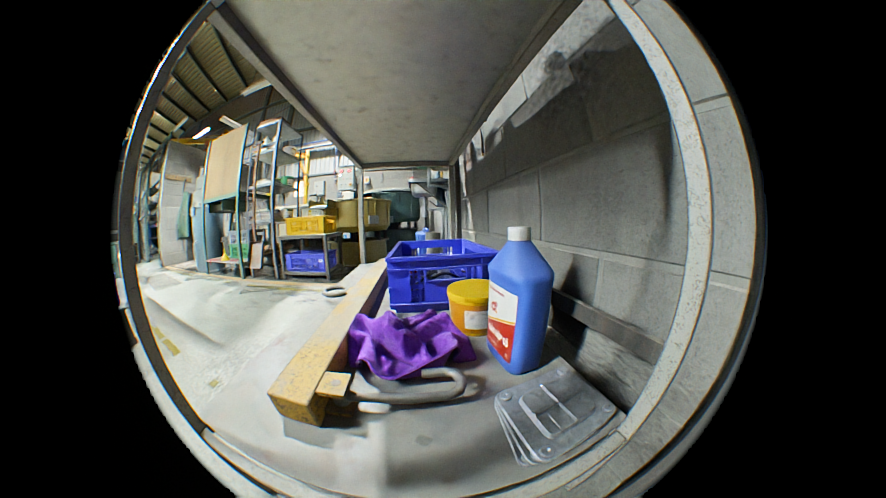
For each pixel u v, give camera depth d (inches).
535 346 10.04
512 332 10.39
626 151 8.04
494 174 30.30
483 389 9.45
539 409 5.82
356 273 37.94
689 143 2.31
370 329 13.98
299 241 71.61
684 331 2.51
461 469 4.26
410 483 3.49
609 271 10.31
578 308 10.63
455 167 48.37
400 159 45.35
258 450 2.34
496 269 11.91
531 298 9.70
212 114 126.63
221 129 134.89
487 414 7.46
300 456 3.39
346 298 19.56
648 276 7.02
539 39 9.03
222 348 15.28
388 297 25.50
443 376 9.97
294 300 41.18
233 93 123.28
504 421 6.32
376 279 27.16
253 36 4.92
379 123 26.35
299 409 5.43
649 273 6.97
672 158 4.78
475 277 21.45
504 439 5.64
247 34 4.20
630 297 8.24
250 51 5.68
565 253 15.32
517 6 6.91
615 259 9.91
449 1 7.23
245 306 31.88
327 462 3.68
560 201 15.66
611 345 9.02
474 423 6.95
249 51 5.61
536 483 2.74
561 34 9.54
